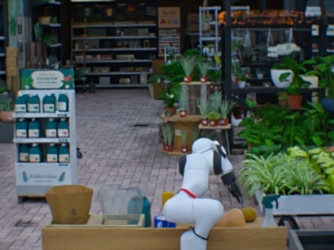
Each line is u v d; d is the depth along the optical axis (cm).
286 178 494.0
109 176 916.2
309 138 753.7
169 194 329.7
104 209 752.0
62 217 331.3
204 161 323.9
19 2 1488.1
